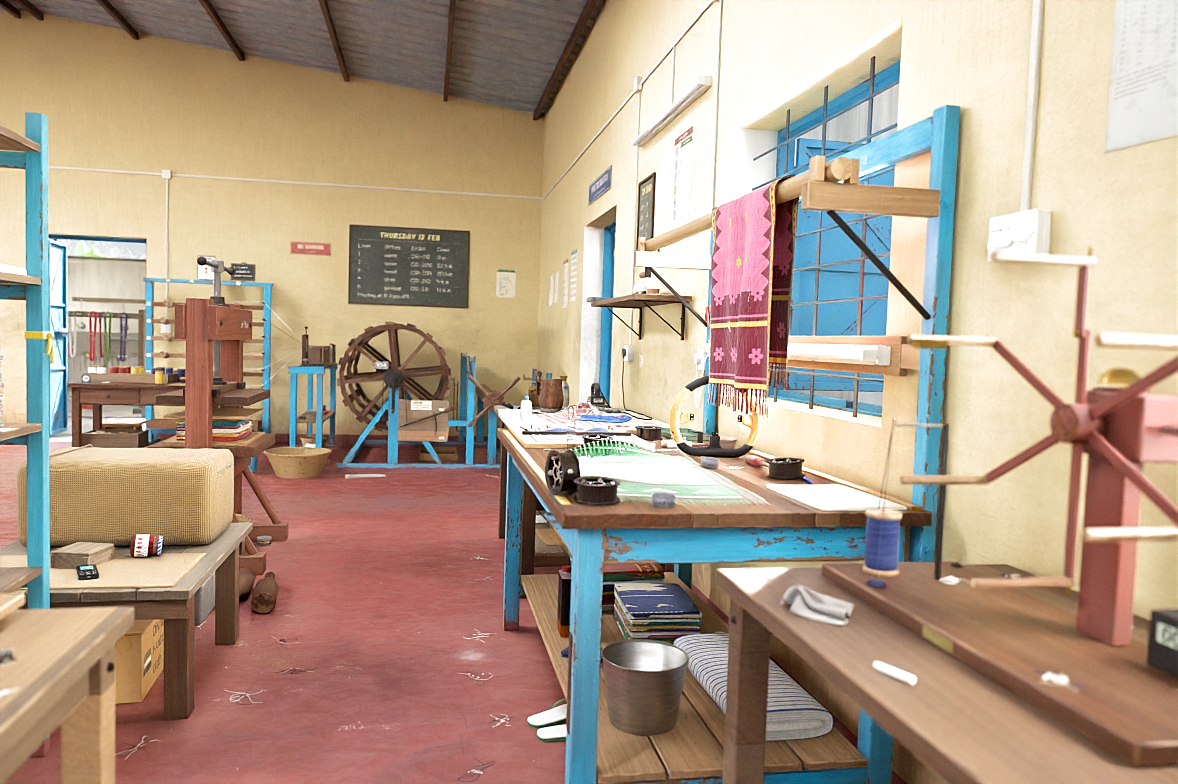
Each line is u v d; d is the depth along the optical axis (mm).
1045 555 1662
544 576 3459
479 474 7309
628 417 4238
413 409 7254
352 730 2518
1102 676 1068
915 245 2130
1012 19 1791
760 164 3413
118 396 6547
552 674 2989
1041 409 1682
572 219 7243
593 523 1804
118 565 2653
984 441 1851
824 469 2587
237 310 4377
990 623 1264
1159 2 1427
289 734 2480
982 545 1850
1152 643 1105
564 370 7489
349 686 2831
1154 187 1431
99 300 14353
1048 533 1656
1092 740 941
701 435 3140
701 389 3543
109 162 8446
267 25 7689
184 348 8679
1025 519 1720
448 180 9047
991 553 1820
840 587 1515
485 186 9120
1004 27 1815
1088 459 1231
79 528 2817
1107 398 1176
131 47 8417
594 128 6355
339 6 6920
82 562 2600
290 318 8846
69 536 2814
